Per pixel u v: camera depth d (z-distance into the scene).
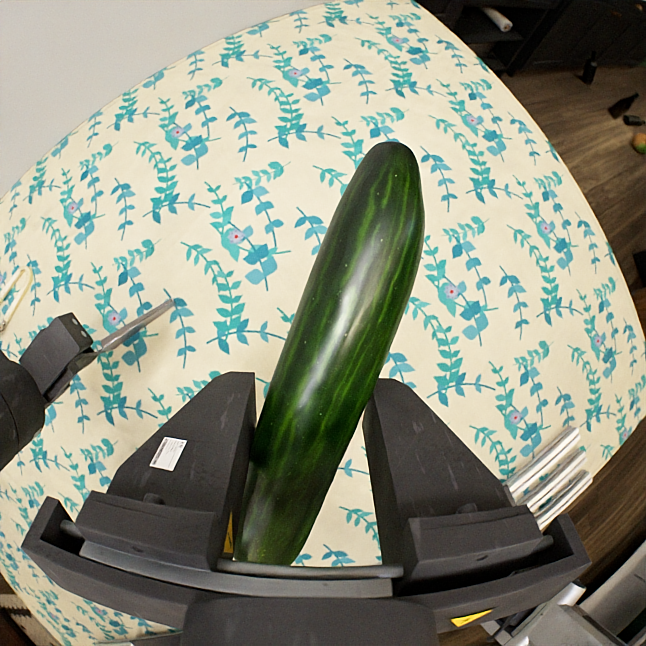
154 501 0.073
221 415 0.115
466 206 0.410
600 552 1.190
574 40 0.954
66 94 0.332
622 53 1.091
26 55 0.218
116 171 0.404
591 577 1.182
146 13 0.290
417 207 0.123
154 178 0.404
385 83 0.417
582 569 0.058
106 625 0.368
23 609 1.096
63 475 0.383
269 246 0.403
